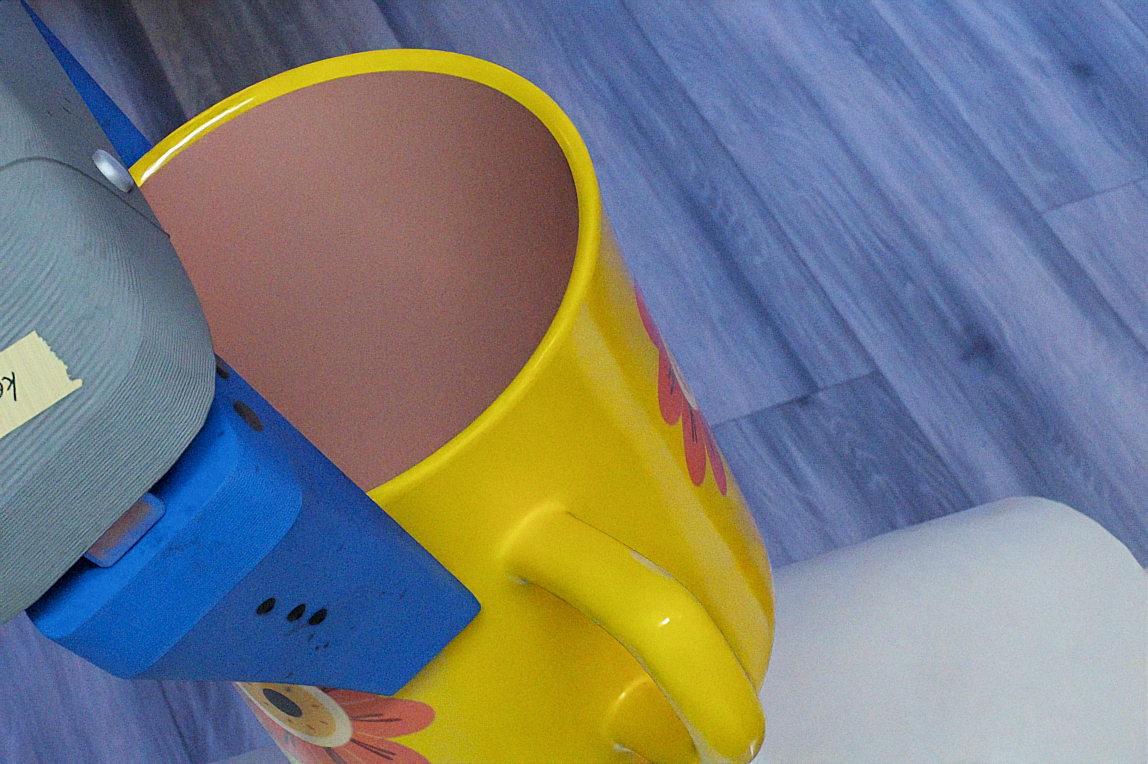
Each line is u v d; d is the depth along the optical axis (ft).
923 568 2.376
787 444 6.513
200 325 0.975
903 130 7.260
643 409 1.286
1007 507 2.462
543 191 1.355
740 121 7.296
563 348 1.202
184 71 7.486
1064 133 7.240
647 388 1.291
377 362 1.498
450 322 1.487
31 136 0.975
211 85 7.443
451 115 1.357
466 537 1.217
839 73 7.421
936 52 7.473
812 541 6.309
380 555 1.102
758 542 1.444
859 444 6.508
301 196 1.408
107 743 5.963
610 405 1.253
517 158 1.350
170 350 0.952
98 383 0.939
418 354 1.502
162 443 0.954
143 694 6.052
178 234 1.385
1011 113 7.298
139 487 0.958
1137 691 2.259
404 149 1.388
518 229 1.408
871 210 7.053
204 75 7.473
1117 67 7.418
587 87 7.402
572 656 1.300
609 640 1.309
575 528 1.207
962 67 7.429
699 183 7.135
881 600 2.343
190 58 7.523
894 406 6.589
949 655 2.289
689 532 1.339
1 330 0.952
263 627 1.065
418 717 1.300
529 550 1.216
